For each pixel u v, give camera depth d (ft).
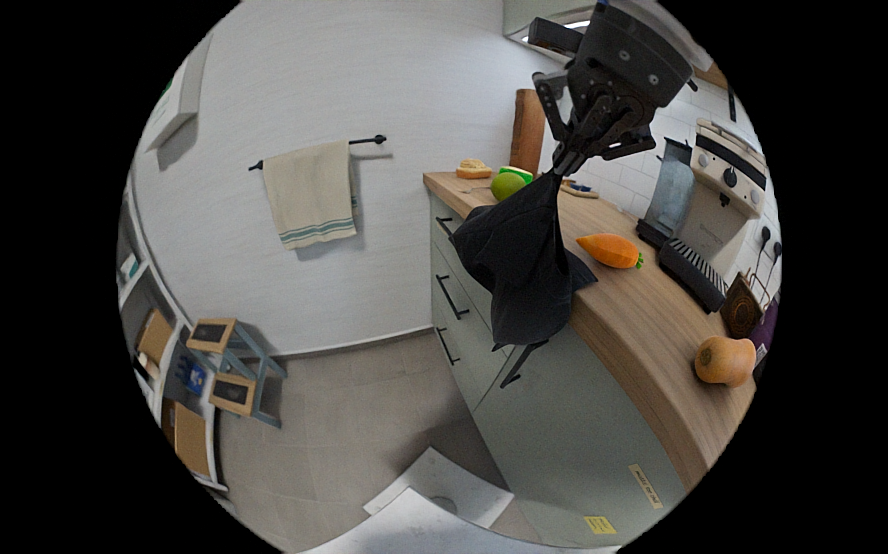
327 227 1.758
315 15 0.500
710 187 0.354
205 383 1.268
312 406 2.207
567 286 0.492
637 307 0.475
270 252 1.766
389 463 1.735
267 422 1.457
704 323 0.337
